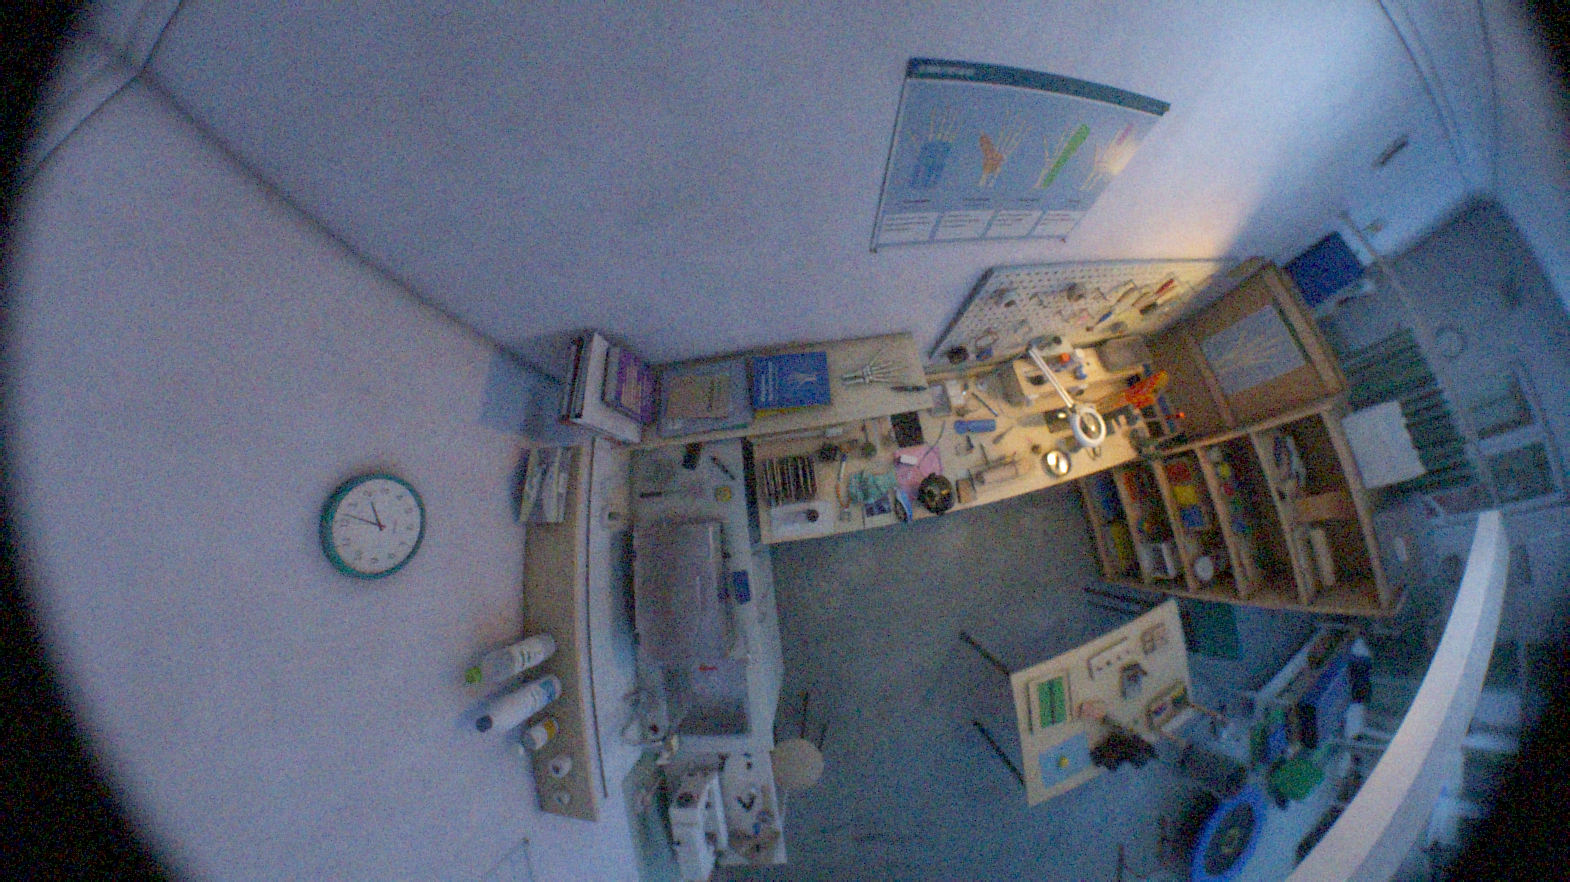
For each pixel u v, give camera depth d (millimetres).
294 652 198
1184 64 335
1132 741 891
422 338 599
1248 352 1130
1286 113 353
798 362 1081
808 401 1024
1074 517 2138
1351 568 554
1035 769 987
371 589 372
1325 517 662
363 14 159
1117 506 1947
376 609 368
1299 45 224
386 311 505
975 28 340
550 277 658
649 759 1022
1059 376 1559
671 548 1221
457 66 265
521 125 365
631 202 538
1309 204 600
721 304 871
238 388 211
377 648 340
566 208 515
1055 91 418
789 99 424
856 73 398
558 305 749
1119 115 445
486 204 457
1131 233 769
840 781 1482
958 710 1649
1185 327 1483
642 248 643
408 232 443
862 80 408
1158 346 1699
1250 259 929
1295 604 670
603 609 1091
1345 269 710
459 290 615
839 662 1830
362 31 173
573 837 519
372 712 274
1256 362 1090
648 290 768
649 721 1064
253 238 225
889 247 753
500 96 320
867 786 1460
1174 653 1124
